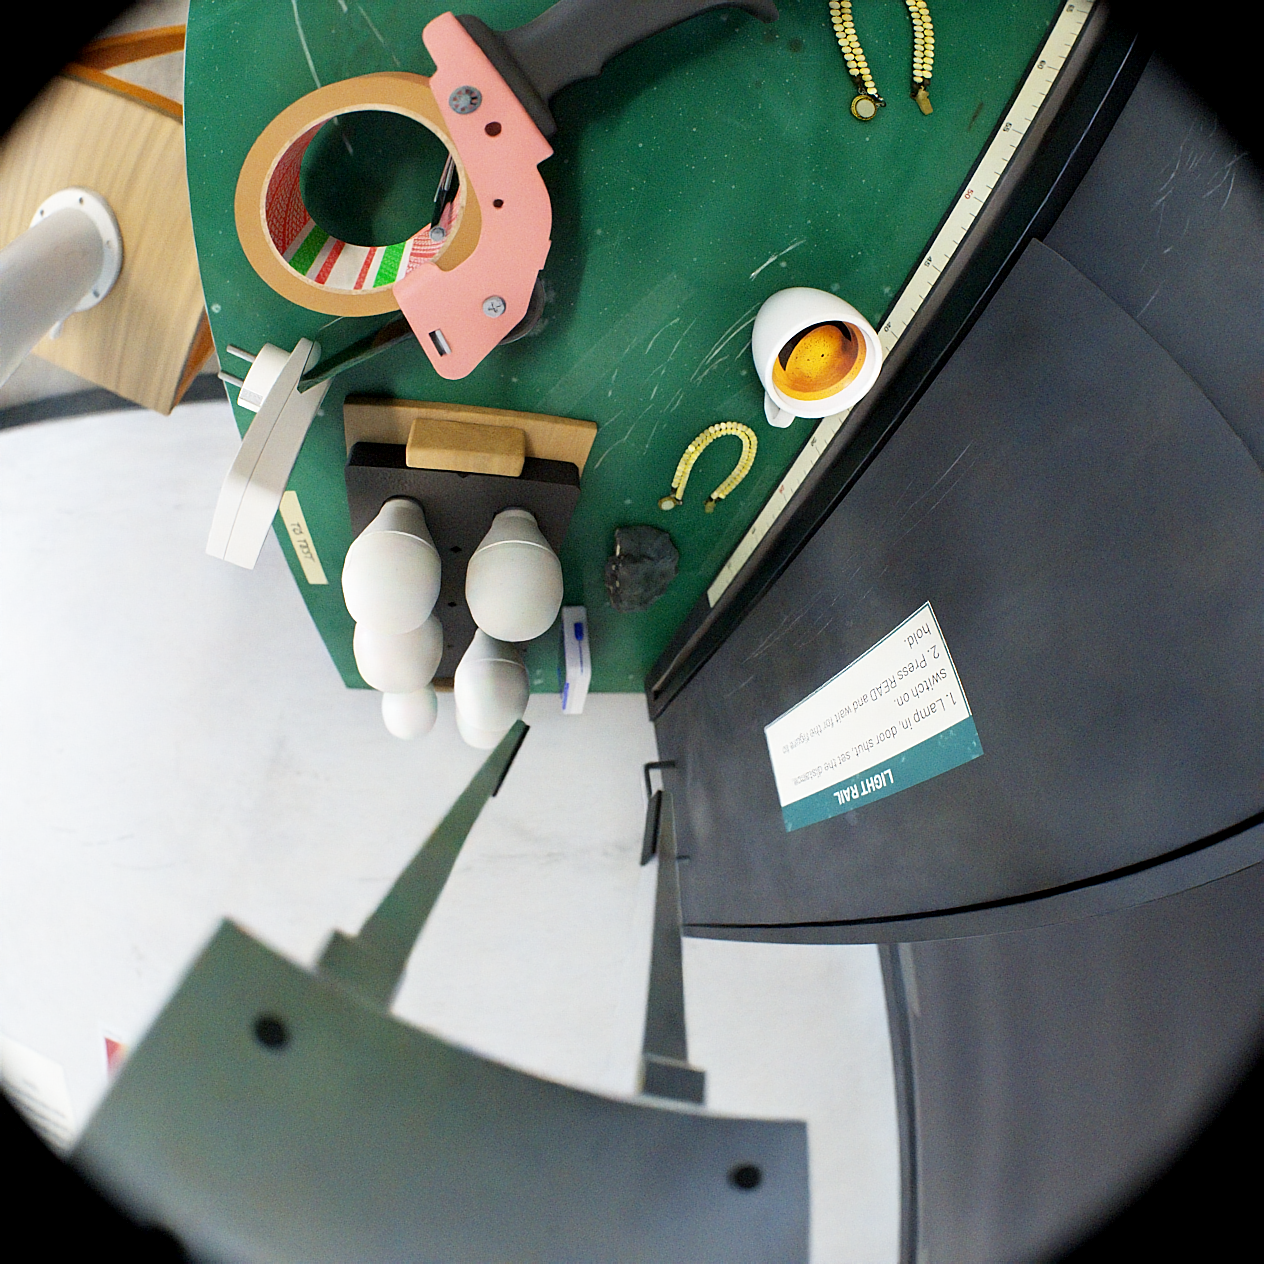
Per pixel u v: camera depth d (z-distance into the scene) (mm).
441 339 190
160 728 527
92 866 391
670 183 190
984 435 203
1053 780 163
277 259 137
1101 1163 138
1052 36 73
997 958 397
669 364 287
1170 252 88
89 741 470
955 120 143
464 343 196
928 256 213
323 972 74
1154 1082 148
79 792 430
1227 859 75
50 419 674
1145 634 127
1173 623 115
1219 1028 113
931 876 221
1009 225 156
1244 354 72
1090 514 151
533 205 150
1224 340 79
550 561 306
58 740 446
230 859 484
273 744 578
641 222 208
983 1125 308
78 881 370
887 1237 327
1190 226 73
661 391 304
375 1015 60
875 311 256
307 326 223
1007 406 187
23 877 321
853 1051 535
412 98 103
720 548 454
